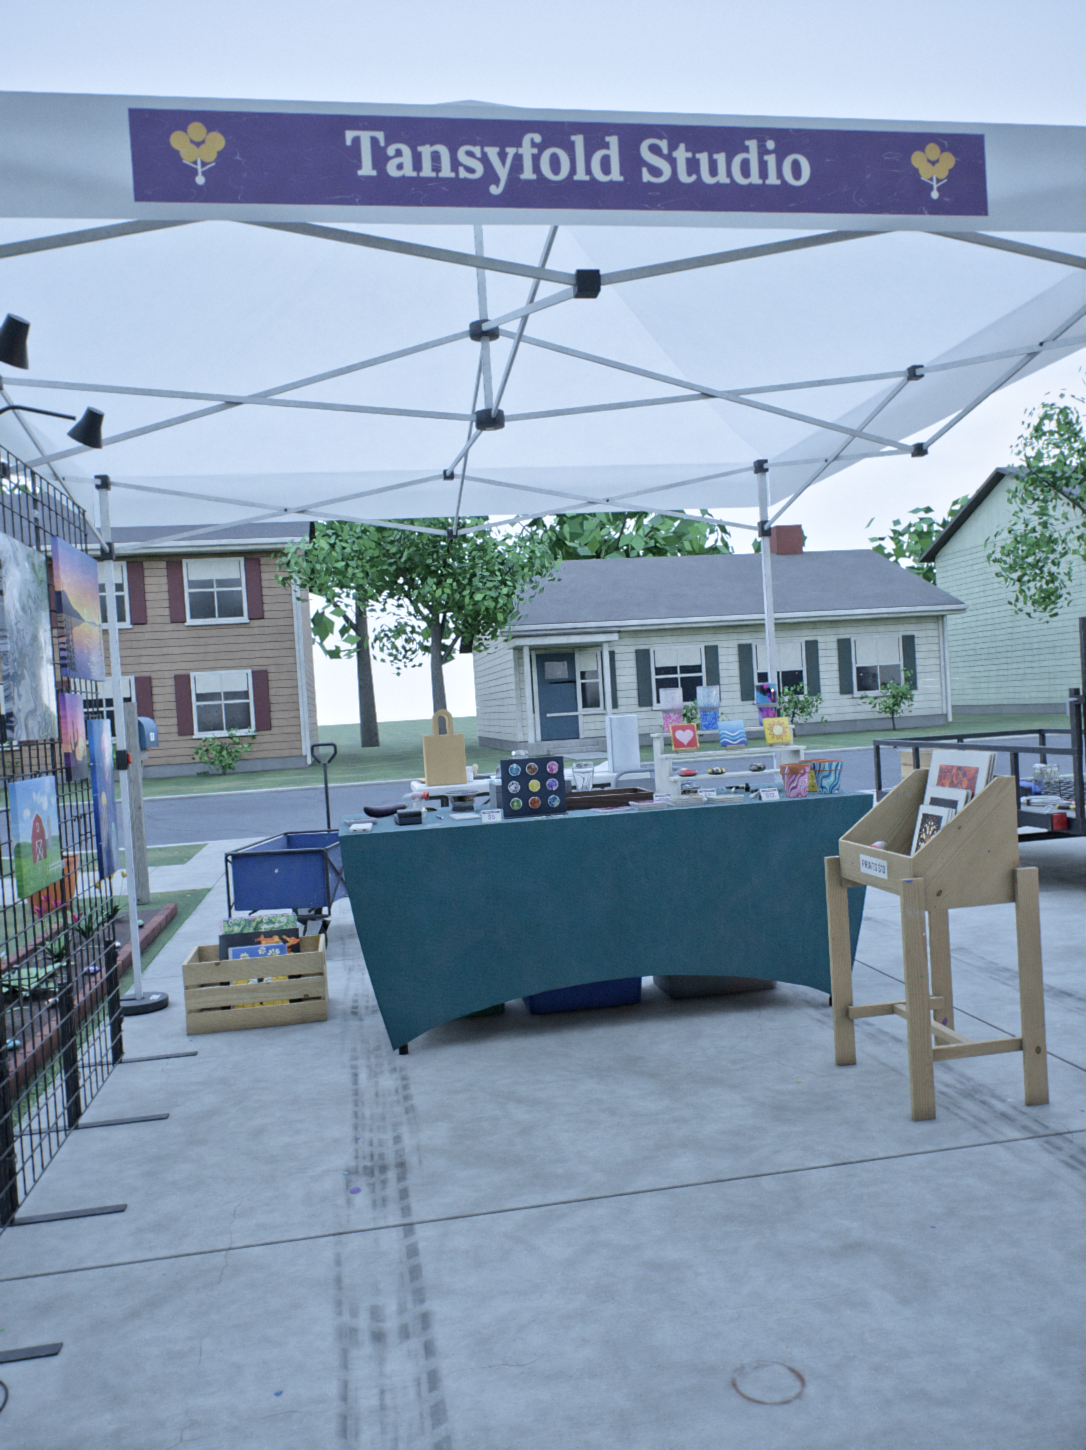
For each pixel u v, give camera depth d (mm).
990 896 2911
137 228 1862
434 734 5746
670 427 4618
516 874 3701
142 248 2809
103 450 4207
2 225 2425
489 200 1904
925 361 3589
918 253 2943
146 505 4537
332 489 4663
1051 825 5360
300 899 5272
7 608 2729
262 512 4614
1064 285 2907
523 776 3838
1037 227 2085
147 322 3194
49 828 2971
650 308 3931
